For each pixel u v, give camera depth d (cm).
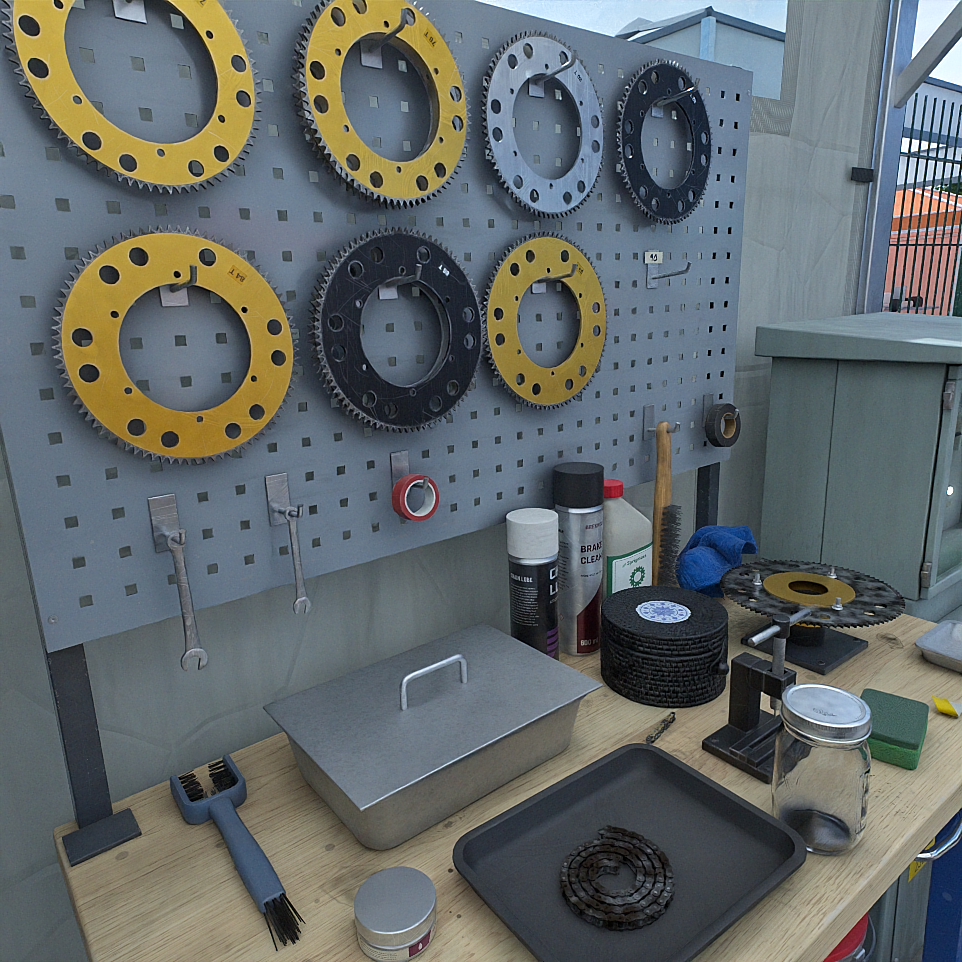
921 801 72.5
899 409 117.5
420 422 81.7
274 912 60.3
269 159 70.5
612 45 94.9
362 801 63.2
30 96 56.6
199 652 70.8
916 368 114.5
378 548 86.1
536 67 85.7
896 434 118.5
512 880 63.7
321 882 64.9
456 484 91.7
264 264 71.9
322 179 74.0
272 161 70.7
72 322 60.9
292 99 70.9
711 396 121.9
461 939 58.8
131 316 65.4
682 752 80.7
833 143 150.6
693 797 72.3
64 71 57.7
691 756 80.0
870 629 107.6
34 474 63.0
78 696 70.1
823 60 144.6
